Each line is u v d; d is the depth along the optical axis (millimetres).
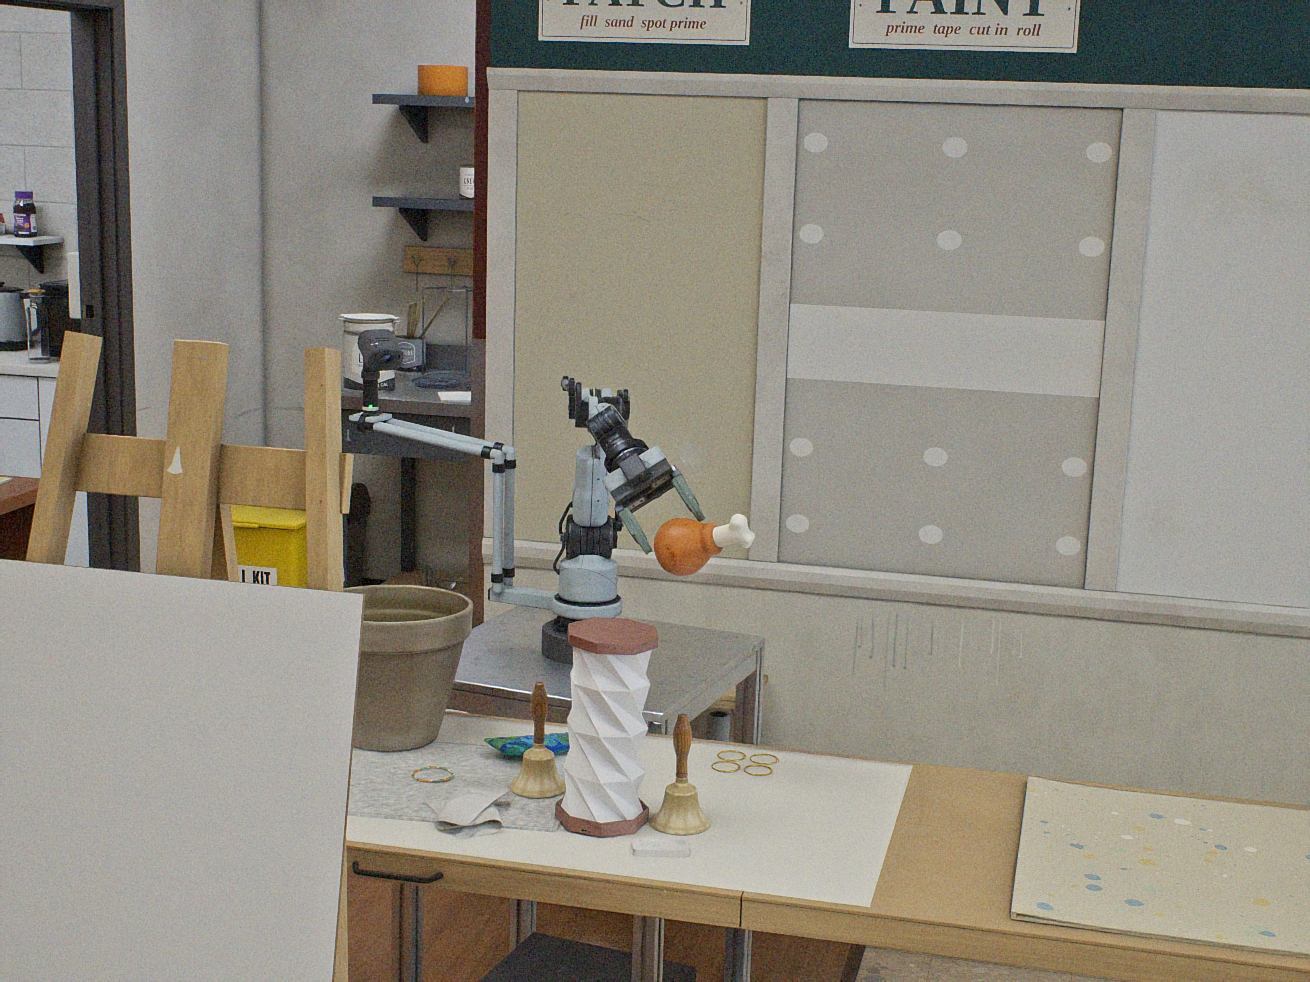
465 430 5793
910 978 3961
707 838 2477
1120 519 3822
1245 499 3766
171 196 5917
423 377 6300
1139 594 3844
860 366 3899
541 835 2469
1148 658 3875
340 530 1802
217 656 1788
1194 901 2311
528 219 4008
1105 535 3836
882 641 4005
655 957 2998
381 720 2726
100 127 5541
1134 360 3754
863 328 3882
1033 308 3792
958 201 3786
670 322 3978
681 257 3945
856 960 4033
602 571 3150
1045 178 3736
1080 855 2441
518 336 4065
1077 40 3670
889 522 3950
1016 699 3959
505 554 3302
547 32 3914
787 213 3862
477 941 4071
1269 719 3841
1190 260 3701
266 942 1771
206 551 1817
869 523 3961
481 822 2471
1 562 1842
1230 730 3864
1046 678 3935
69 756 1821
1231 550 3792
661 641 3305
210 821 1786
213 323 6268
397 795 2585
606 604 3160
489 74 3942
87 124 5549
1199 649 3847
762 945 4096
